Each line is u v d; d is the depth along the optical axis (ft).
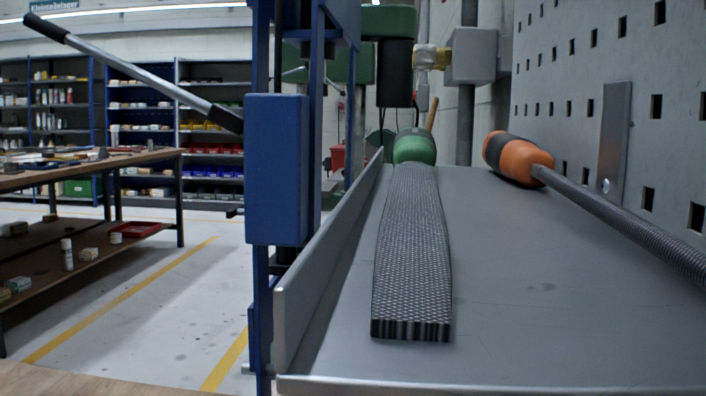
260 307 3.187
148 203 20.413
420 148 0.919
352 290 0.367
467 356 0.266
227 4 18.202
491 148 1.117
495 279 0.398
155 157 12.504
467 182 0.992
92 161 10.183
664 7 0.683
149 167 21.289
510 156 0.979
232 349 8.407
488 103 2.343
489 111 2.310
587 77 0.864
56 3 20.429
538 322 0.312
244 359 8.080
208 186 21.049
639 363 0.253
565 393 0.230
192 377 7.403
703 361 0.250
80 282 11.231
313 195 2.994
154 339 8.599
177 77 19.266
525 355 0.267
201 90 20.494
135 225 13.944
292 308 0.251
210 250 14.461
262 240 2.797
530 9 1.285
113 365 7.563
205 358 8.035
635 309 0.331
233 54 20.133
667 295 0.358
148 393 1.943
